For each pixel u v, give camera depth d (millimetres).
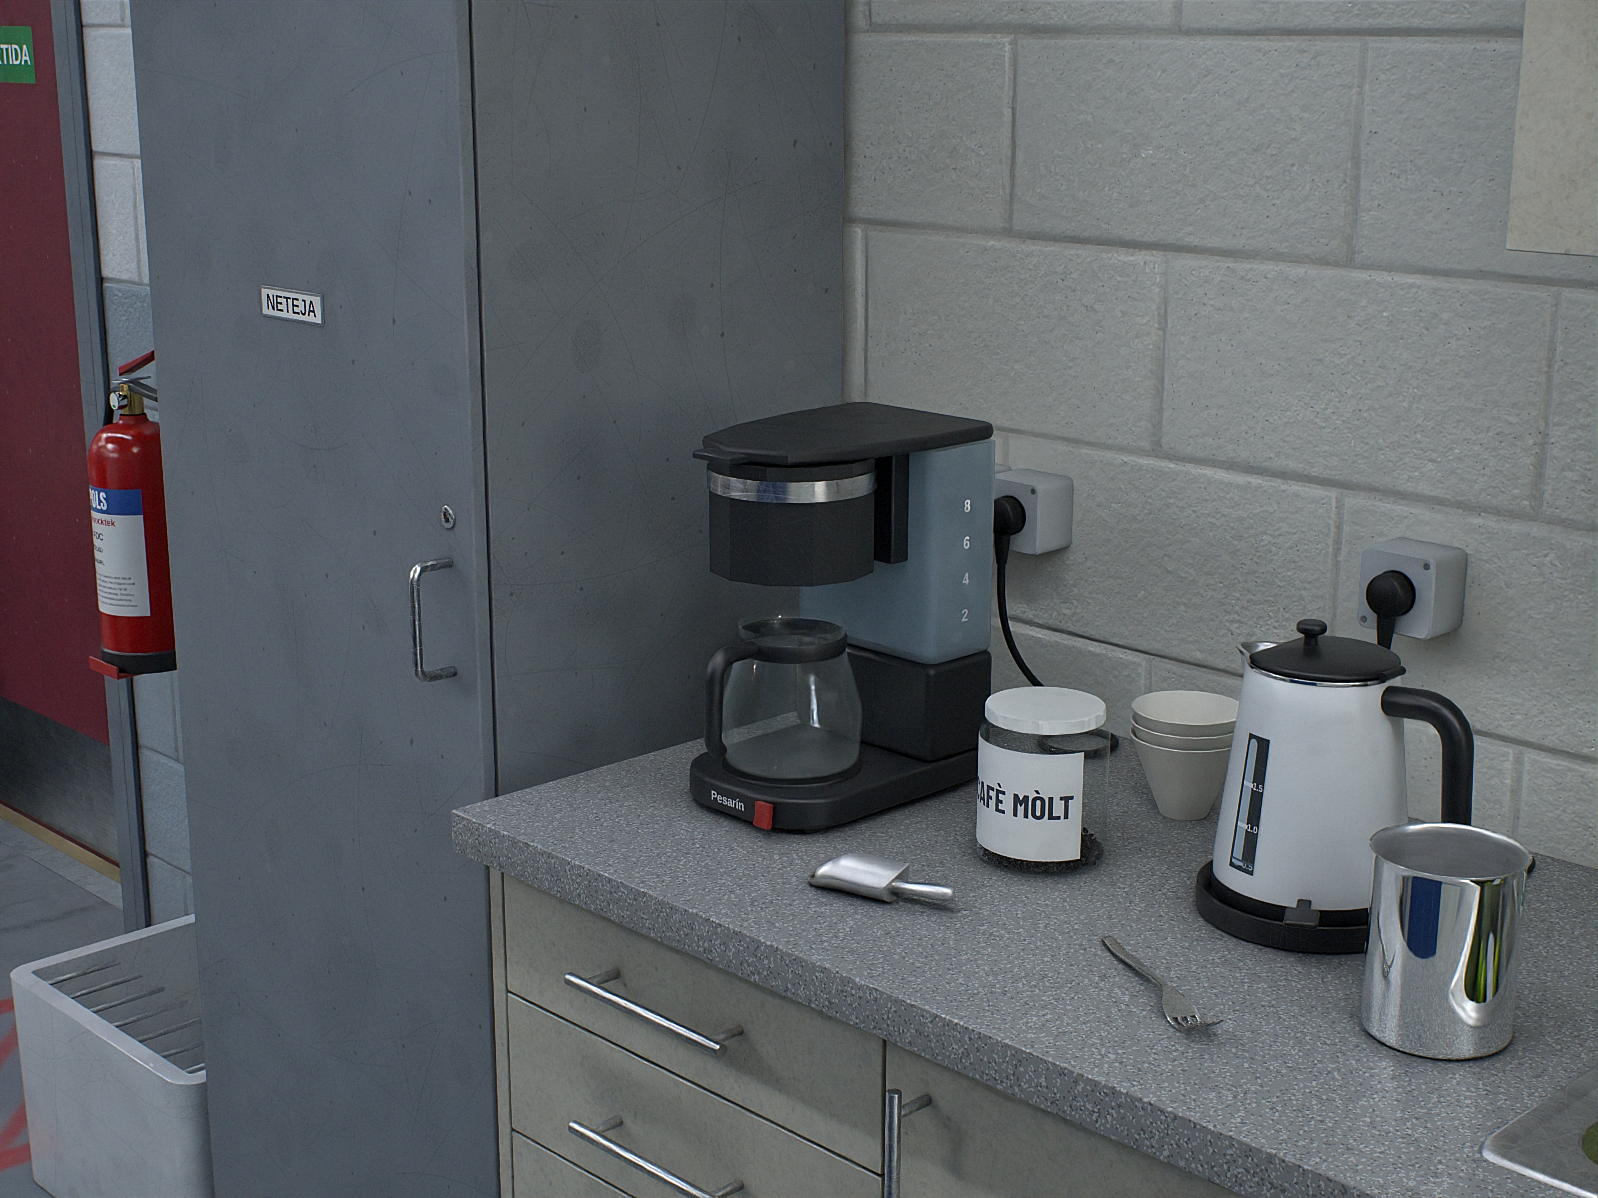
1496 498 1928
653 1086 1975
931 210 2335
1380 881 1569
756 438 1975
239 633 2489
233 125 2311
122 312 3632
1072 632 2300
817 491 1933
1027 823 1885
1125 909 1831
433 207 2085
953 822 2029
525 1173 2150
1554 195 1503
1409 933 1551
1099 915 1818
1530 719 1942
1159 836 1995
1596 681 1891
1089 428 2236
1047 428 2276
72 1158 3087
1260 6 2010
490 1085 2282
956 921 1806
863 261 2423
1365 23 1938
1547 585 1908
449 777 2236
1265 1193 1448
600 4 2119
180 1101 2819
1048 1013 1639
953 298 2335
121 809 3928
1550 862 1935
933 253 2344
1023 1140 1655
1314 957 1738
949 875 1903
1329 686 1718
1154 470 2187
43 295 4175
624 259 2197
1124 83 2132
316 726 2404
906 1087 1737
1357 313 1994
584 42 2114
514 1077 2134
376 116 2125
